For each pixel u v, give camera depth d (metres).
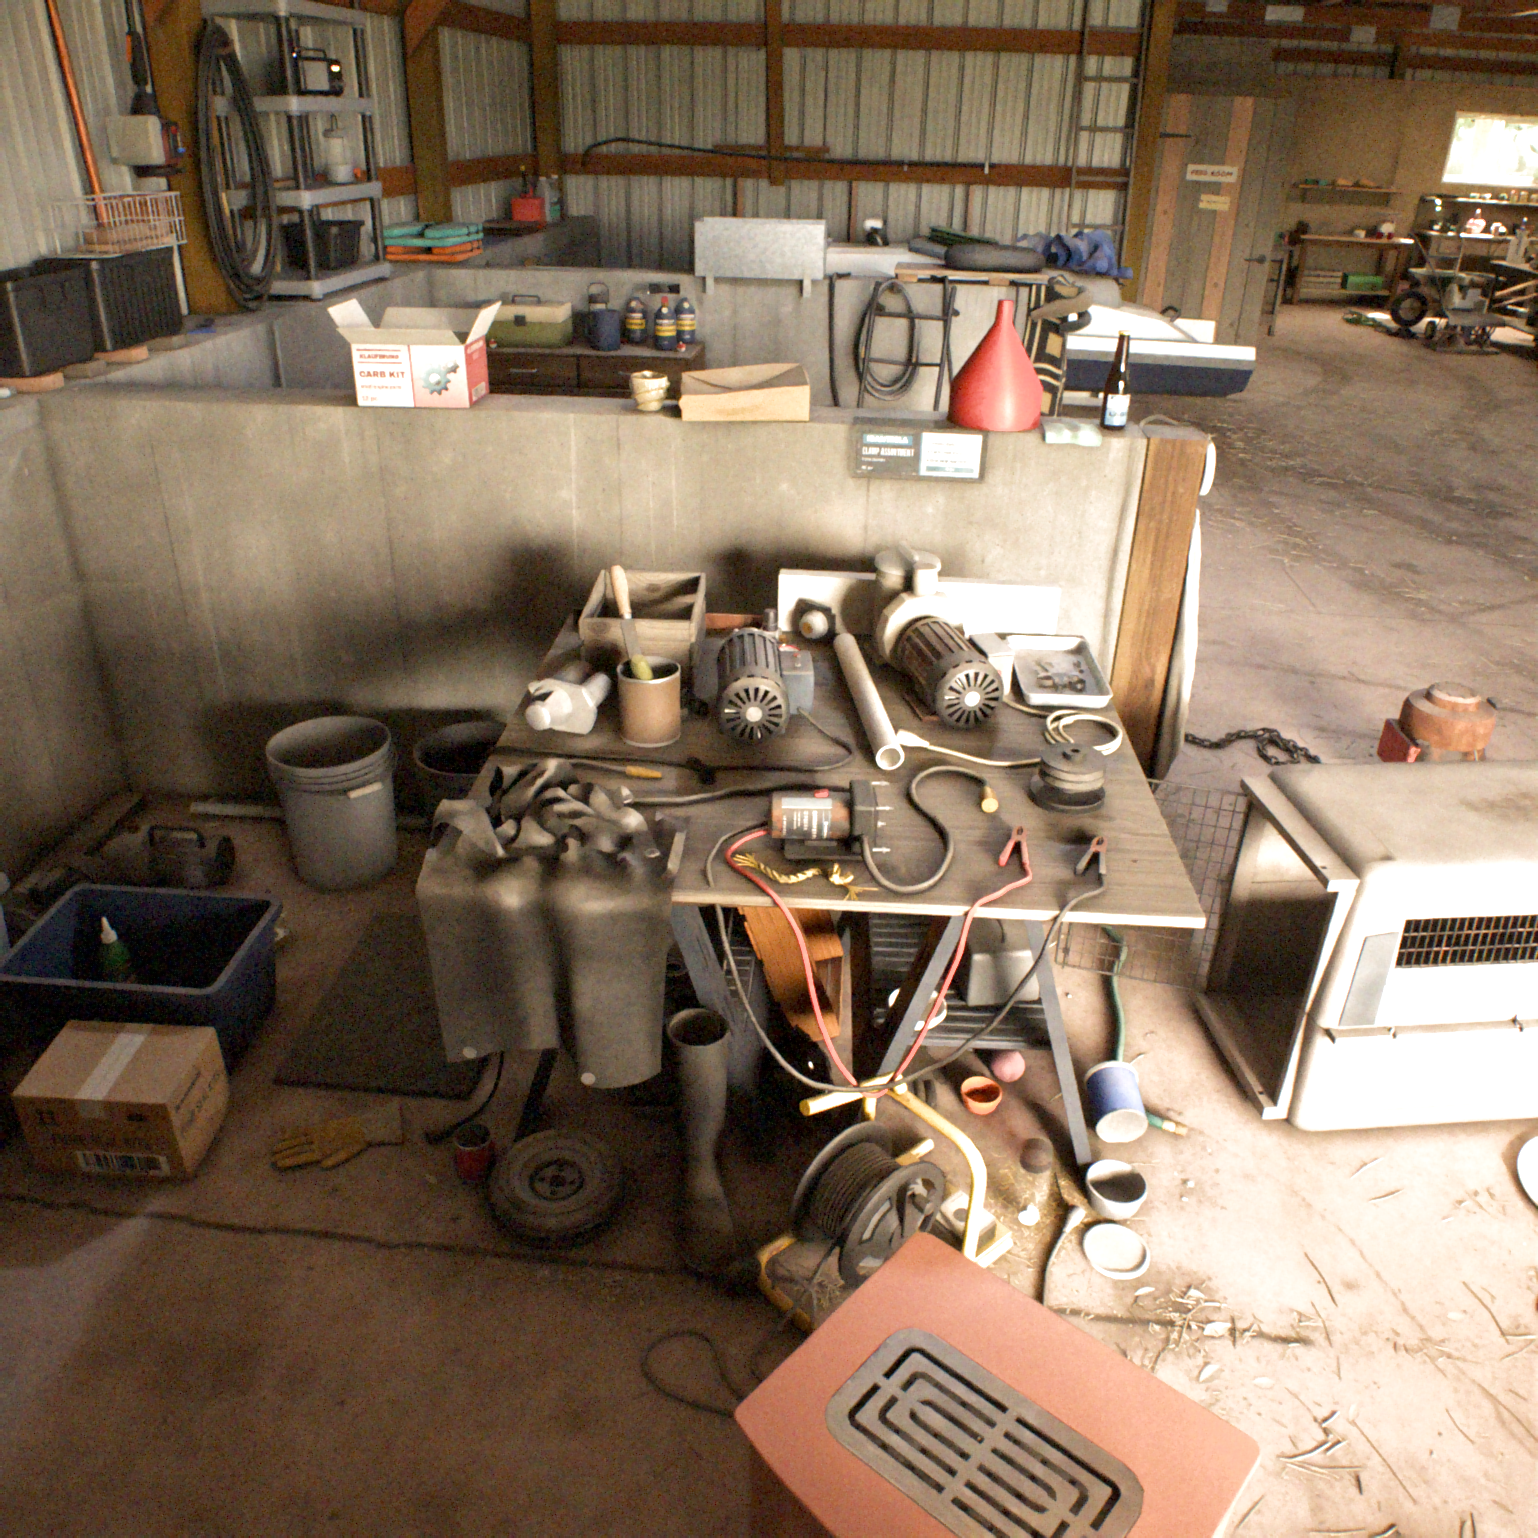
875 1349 1.463
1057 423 2.974
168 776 3.602
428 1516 1.768
